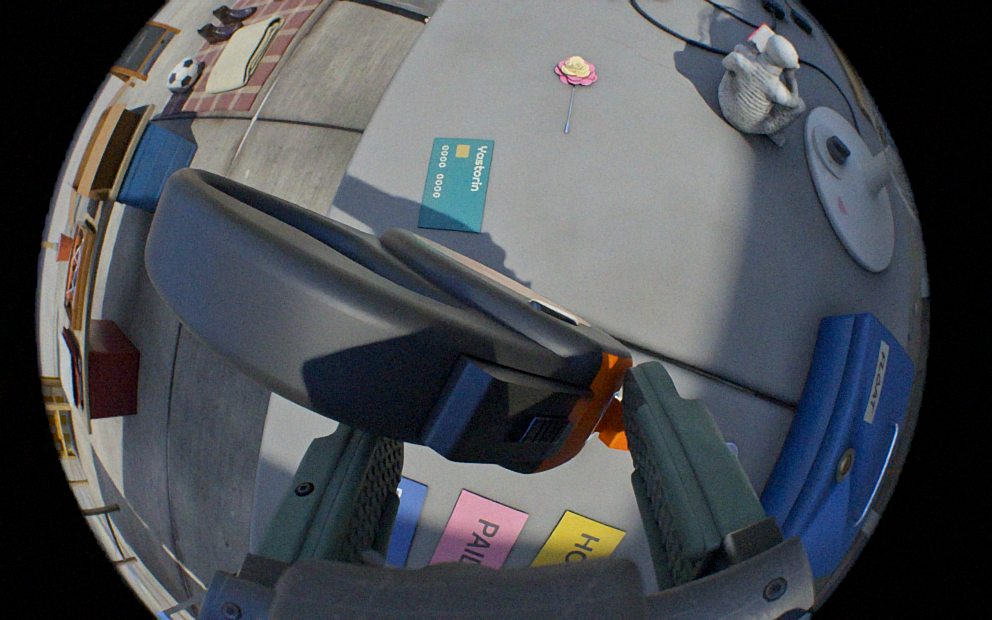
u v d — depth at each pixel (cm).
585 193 33.7
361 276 8.0
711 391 31.3
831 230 29.3
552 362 10.1
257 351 7.4
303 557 6.4
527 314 10.9
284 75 125.7
